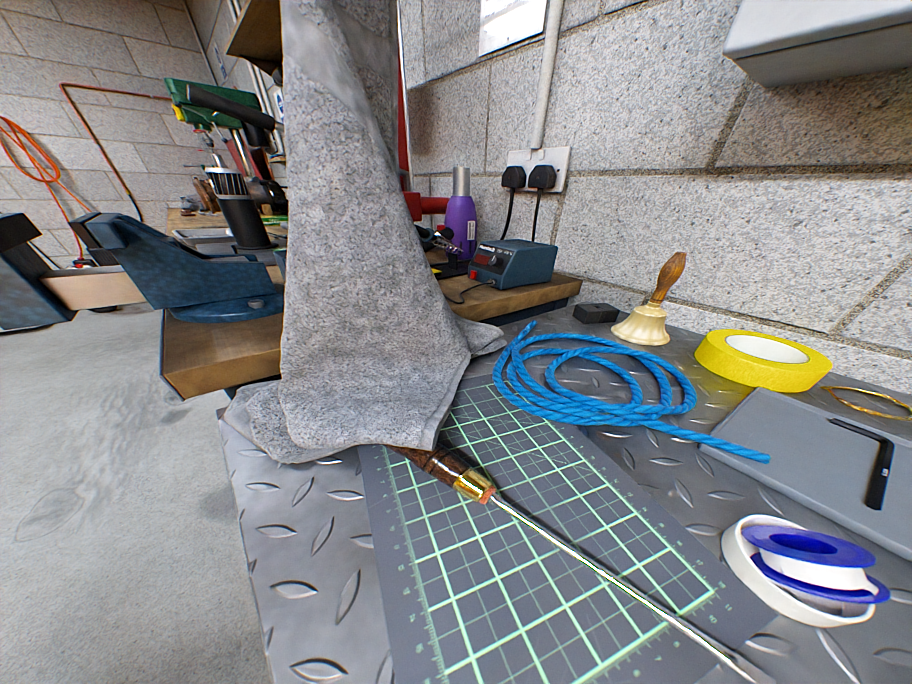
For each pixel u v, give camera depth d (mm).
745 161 372
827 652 144
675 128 410
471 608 152
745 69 287
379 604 155
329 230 200
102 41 1809
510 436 261
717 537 191
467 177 628
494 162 651
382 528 187
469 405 296
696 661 138
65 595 713
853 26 212
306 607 153
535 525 182
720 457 245
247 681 600
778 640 147
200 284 350
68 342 1793
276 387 268
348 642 141
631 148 456
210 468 1042
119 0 1771
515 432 265
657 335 437
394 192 212
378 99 242
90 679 596
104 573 756
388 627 145
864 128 301
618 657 138
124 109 1984
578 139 507
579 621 149
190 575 758
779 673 137
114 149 2046
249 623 680
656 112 418
